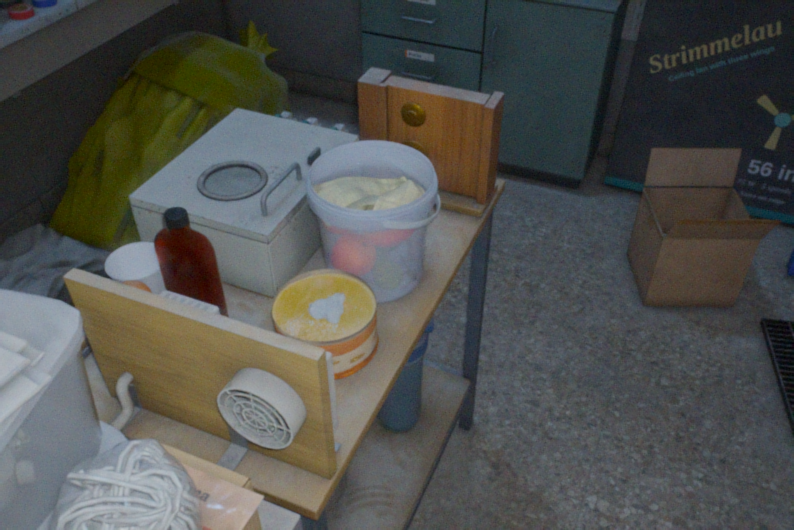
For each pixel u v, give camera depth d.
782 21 2.289
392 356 1.103
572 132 2.571
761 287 2.346
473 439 1.907
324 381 0.831
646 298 2.262
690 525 1.726
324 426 0.871
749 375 2.070
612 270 2.409
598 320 2.235
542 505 1.764
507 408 1.982
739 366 2.095
